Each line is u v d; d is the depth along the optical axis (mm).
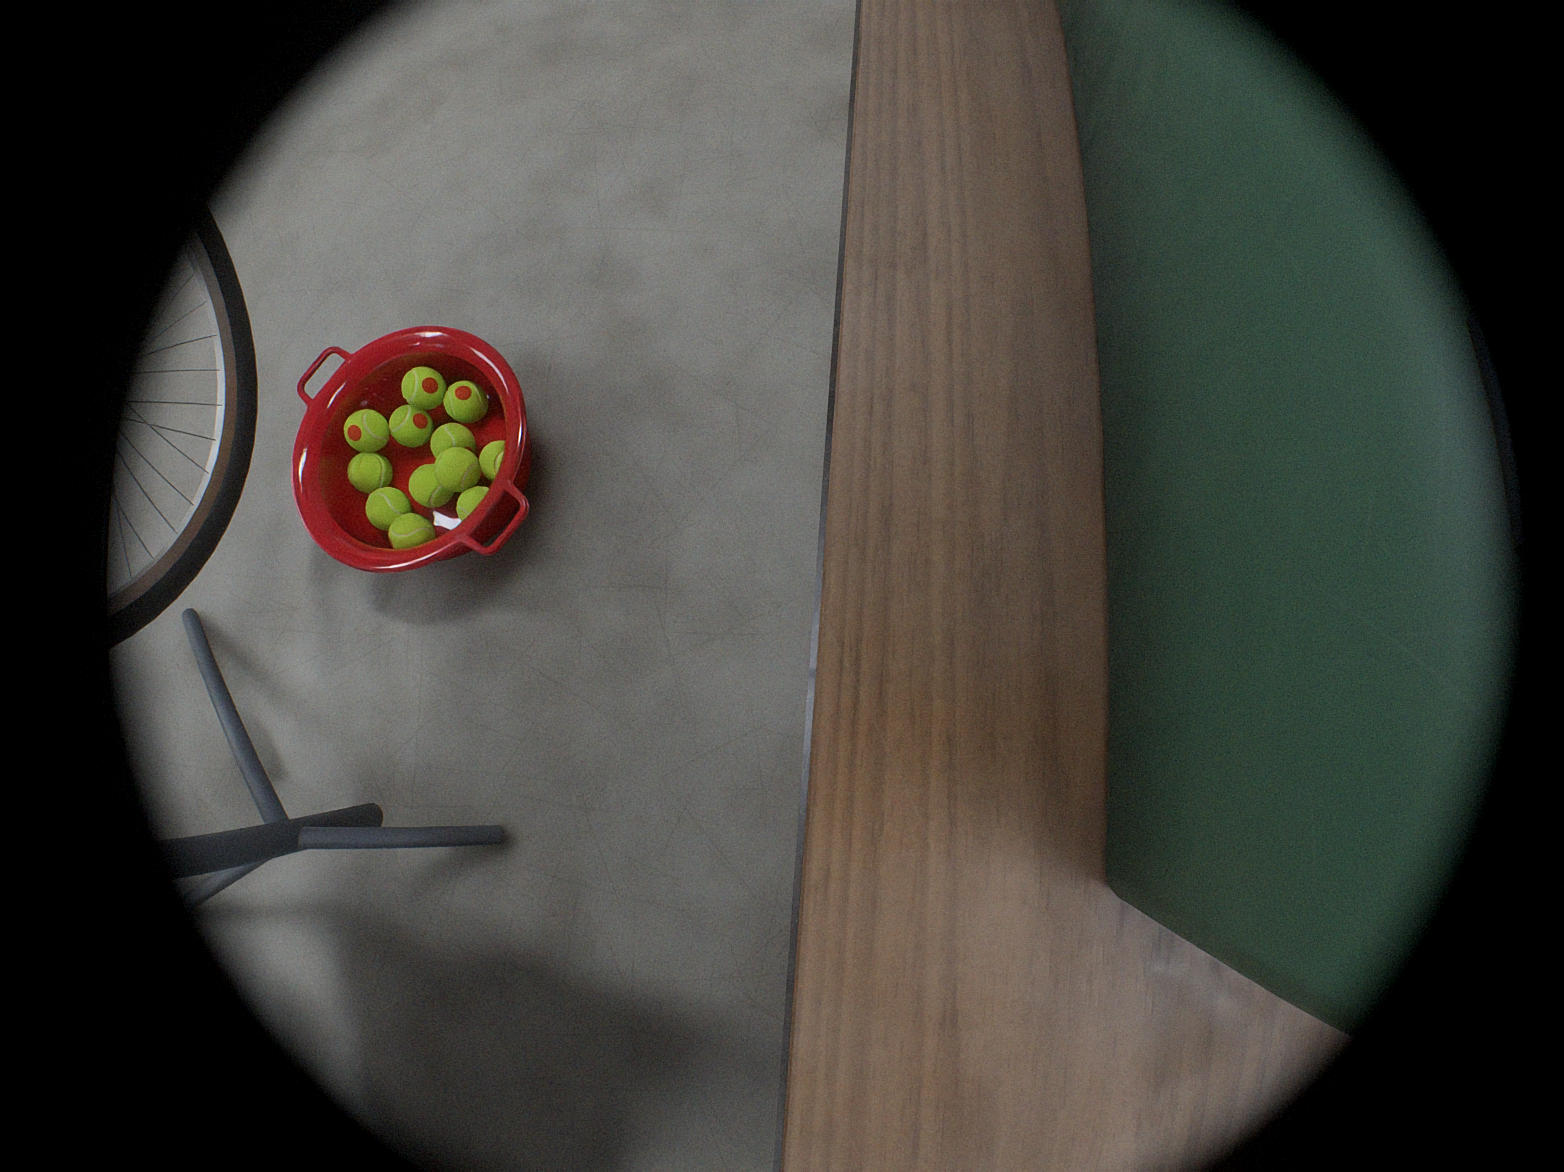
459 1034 796
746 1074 790
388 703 888
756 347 996
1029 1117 143
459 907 832
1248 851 99
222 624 910
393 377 915
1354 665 80
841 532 172
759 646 904
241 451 812
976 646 166
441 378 916
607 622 911
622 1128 773
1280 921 88
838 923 153
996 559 171
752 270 1024
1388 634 75
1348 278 82
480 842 809
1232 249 113
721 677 895
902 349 183
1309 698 89
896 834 157
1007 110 202
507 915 831
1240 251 110
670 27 1143
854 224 192
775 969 819
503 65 1131
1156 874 127
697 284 1019
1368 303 78
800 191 1055
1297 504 95
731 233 1038
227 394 784
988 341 184
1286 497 98
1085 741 161
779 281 1019
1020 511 173
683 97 1102
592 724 883
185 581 727
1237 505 111
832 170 1064
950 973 150
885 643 167
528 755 874
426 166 1080
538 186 1064
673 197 1054
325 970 809
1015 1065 146
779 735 879
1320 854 82
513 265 1030
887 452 177
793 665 898
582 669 898
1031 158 197
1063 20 205
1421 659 69
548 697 890
